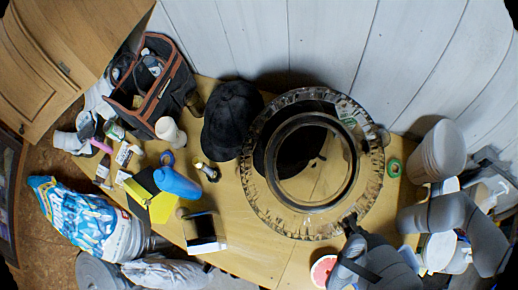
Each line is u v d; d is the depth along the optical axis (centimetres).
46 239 67.5
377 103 63.7
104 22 41.9
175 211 66.7
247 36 61.7
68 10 28.6
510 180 36.5
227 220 70.6
